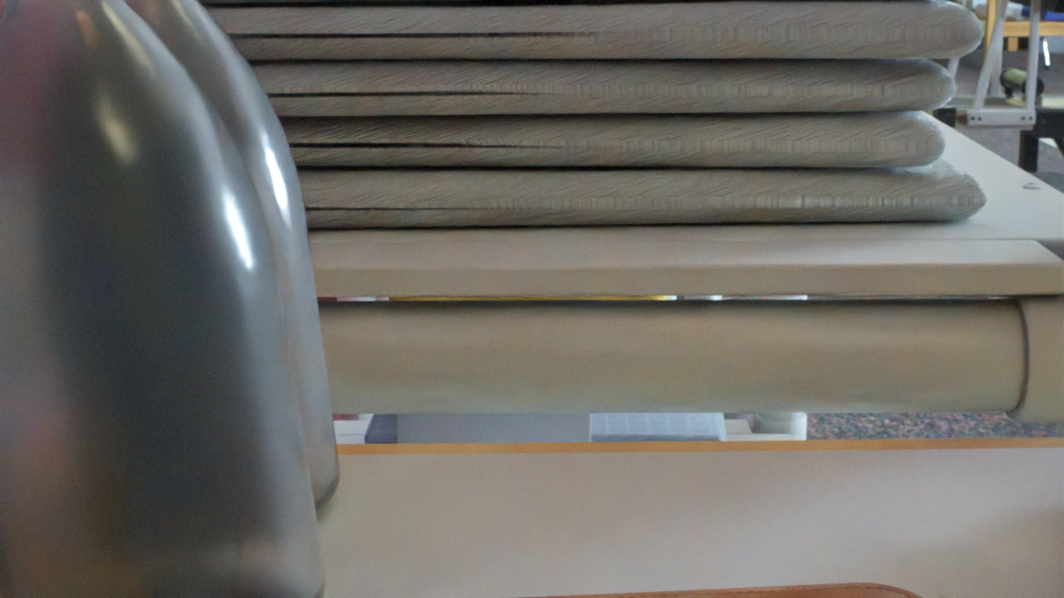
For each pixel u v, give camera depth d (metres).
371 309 0.583
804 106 0.627
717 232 0.625
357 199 0.625
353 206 0.625
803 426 1.506
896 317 0.576
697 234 0.622
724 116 0.636
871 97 0.624
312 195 0.625
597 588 0.410
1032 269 0.570
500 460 0.504
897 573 0.417
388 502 0.469
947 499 0.468
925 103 0.626
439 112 0.627
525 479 0.487
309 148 0.637
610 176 0.633
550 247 0.601
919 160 0.627
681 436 1.217
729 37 0.611
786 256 0.583
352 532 0.447
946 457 0.503
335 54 0.621
